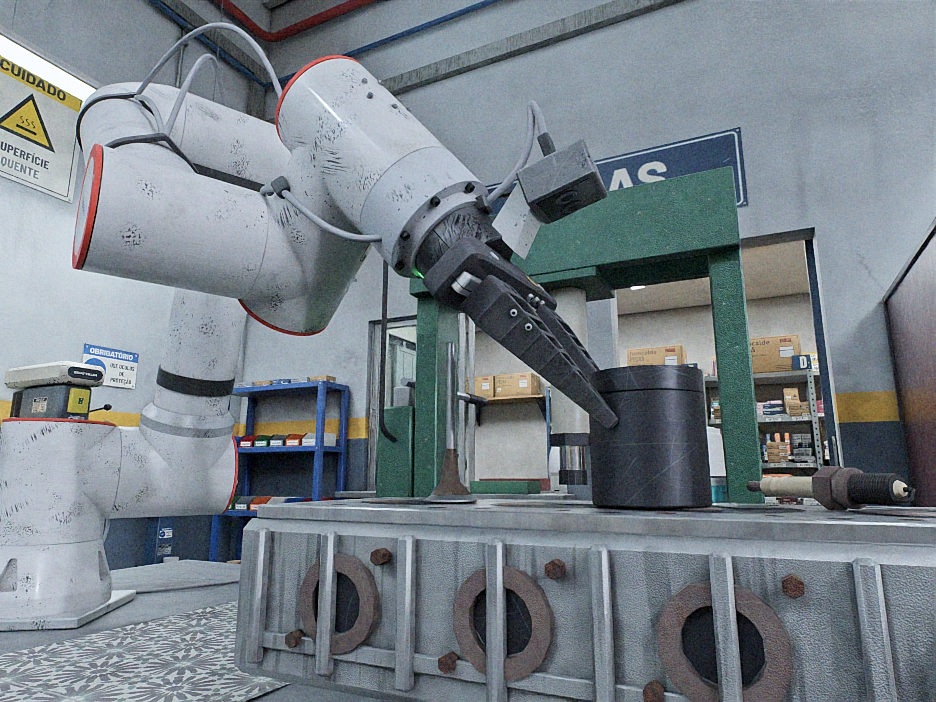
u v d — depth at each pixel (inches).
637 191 47.50
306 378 136.69
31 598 24.94
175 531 133.96
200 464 30.25
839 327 97.47
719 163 110.63
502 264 12.60
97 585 27.15
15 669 19.26
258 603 12.67
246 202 15.83
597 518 10.33
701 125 113.59
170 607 28.67
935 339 71.05
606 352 113.91
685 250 45.00
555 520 10.65
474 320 11.60
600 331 115.17
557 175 13.14
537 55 132.84
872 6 103.93
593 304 116.76
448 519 11.57
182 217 14.61
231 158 28.11
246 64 163.63
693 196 45.46
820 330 105.63
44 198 114.91
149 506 29.39
